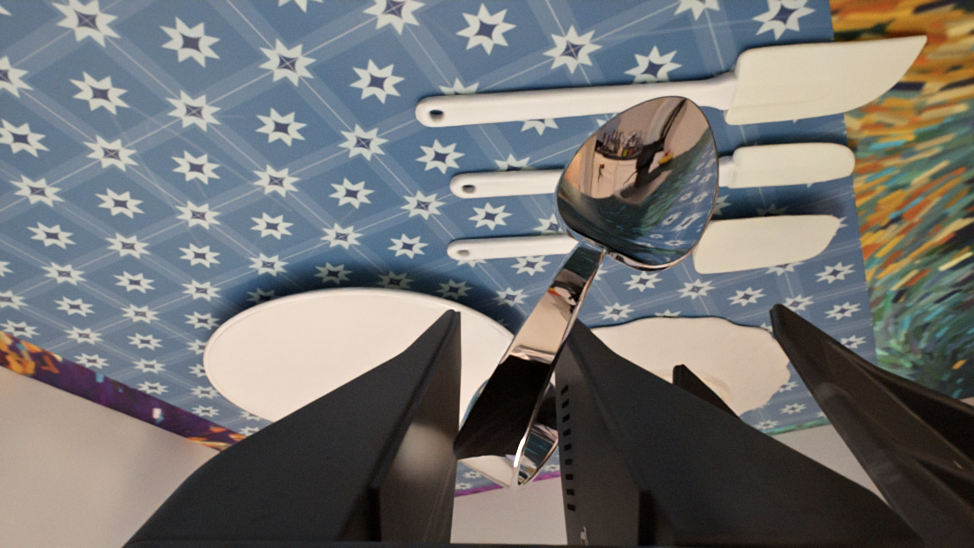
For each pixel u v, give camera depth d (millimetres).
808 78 360
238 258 488
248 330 543
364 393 91
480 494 947
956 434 166
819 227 456
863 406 151
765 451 73
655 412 83
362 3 326
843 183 443
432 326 122
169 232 462
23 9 324
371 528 68
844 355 163
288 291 525
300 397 653
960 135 413
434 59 354
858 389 155
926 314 586
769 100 371
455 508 955
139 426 709
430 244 482
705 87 364
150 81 360
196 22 332
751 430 78
